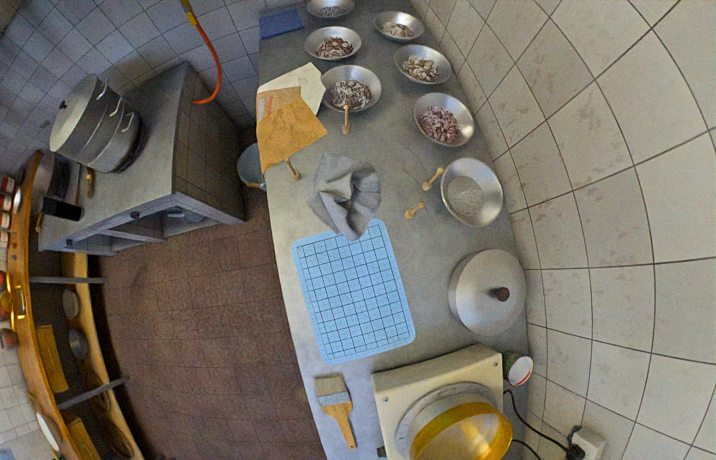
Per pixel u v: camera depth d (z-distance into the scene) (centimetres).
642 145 15.9
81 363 101.5
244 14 67.3
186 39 68.1
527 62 33.9
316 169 57.6
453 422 29.8
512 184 52.3
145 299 132.2
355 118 59.8
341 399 48.7
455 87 61.6
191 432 117.5
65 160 74.5
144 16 47.1
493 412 29.6
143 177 71.1
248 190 142.3
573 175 32.3
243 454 116.1
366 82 59.7
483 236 55.3
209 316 131.3
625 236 22.1
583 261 32.5
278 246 55.2
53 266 104.4
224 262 136.1
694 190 8.0
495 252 49.3
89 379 99.5
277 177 57.6
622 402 17.1
